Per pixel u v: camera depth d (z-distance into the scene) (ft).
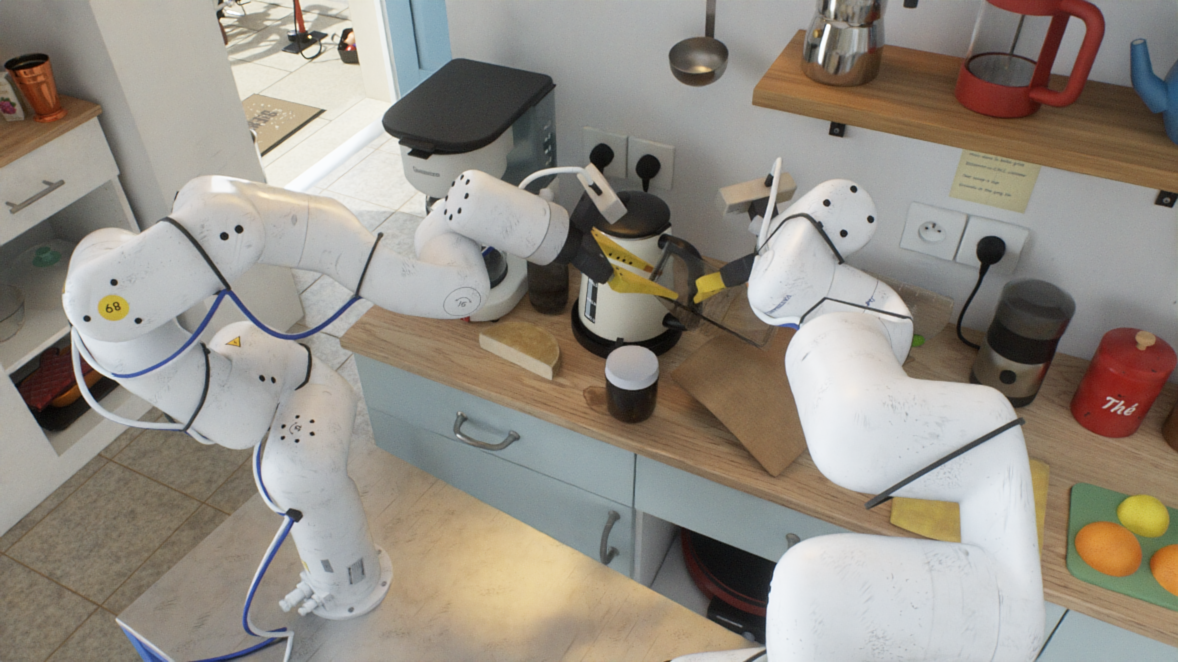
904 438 1.952
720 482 4.033
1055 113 3.519
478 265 3.314
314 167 11.588
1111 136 3.382
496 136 4.134
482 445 4.522
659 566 5.440
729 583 5.094
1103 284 4.259
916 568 1.861
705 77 4.127
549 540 4.285
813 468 4.017
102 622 6.781
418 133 4.116
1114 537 3.562
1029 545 1.872
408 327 4.761
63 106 6.804
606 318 4.444
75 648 6.624
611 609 4.006
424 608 4.020
